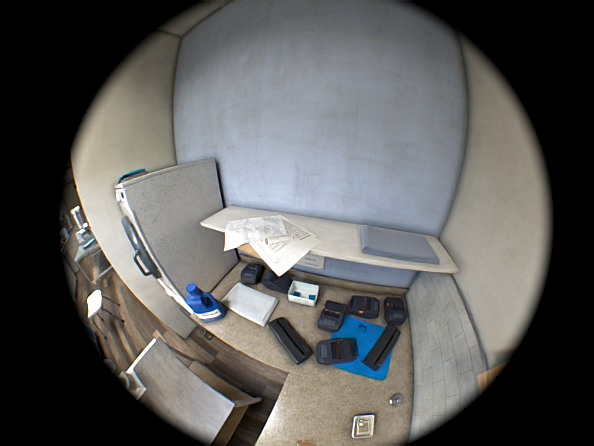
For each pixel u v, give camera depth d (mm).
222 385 586
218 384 583
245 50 399
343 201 668
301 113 534
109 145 306
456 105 287
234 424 297
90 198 255
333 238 581
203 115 647
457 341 232
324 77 427
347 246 533
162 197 470
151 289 739
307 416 245
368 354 463
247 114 591
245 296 796
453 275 404
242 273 888
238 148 696
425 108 360
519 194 123
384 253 466
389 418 176
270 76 469
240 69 466
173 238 553
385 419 178
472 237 335
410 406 194
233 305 722
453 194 467
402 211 596
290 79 462
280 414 248
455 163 408
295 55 391
